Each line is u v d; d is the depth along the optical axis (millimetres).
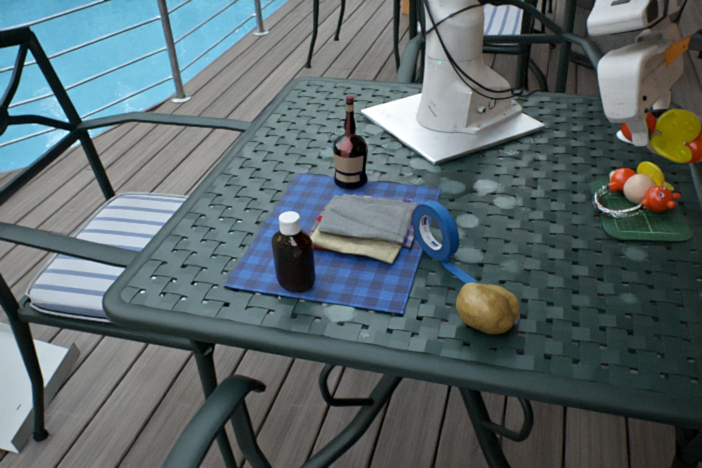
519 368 809
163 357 1857
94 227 1567
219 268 1000
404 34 4054
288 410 1683
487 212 1095
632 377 790
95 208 2528
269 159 1277
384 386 1375
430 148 1259
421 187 1160
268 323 895
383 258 975
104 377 1804
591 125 1341
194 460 795
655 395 764
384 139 1326
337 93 1526
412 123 1351
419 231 998
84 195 2610
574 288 927
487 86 1294
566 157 1233
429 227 1064
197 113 3205
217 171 1244
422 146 1267
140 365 1835
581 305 897
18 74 1454
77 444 1625
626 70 739
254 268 989
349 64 3654
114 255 1149
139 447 1610
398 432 1613
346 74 3534
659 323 863
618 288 922
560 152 1250
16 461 1591
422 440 1590
